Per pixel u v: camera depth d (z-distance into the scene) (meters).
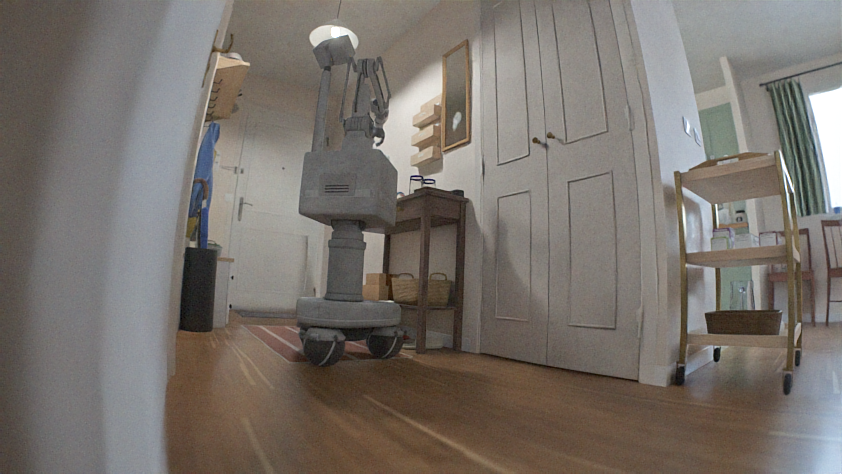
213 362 1.306
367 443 0.742
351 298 1.609
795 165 2.669
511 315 1.811
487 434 0.817
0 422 0.097
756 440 0.592
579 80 1.628
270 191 3.836
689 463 0.564
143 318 0.151
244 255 3.613
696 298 1.400
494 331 1.888
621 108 1.438
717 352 1.416
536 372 1.489
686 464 0.563
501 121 2.041
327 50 1.894
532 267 1.746
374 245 3.091
